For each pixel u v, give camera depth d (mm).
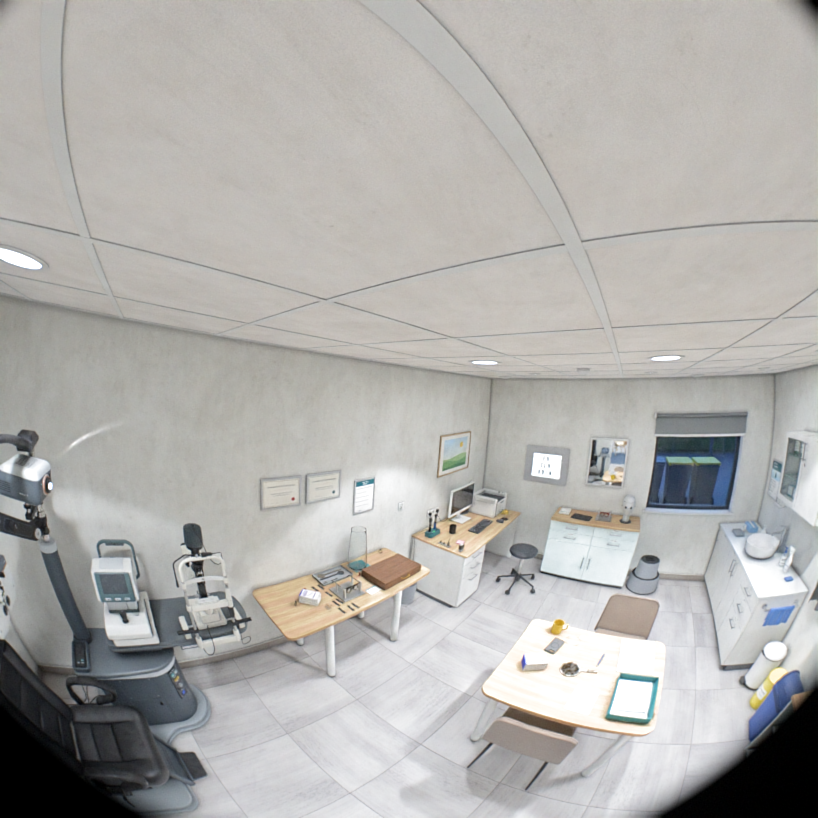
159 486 1280
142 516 1158
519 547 2804
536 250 399
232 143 215
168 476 1333
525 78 142
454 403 3536
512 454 3881
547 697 684
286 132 211
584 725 417
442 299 697
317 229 397
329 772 437
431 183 285
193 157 223
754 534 1100
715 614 968
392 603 2434
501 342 1221
